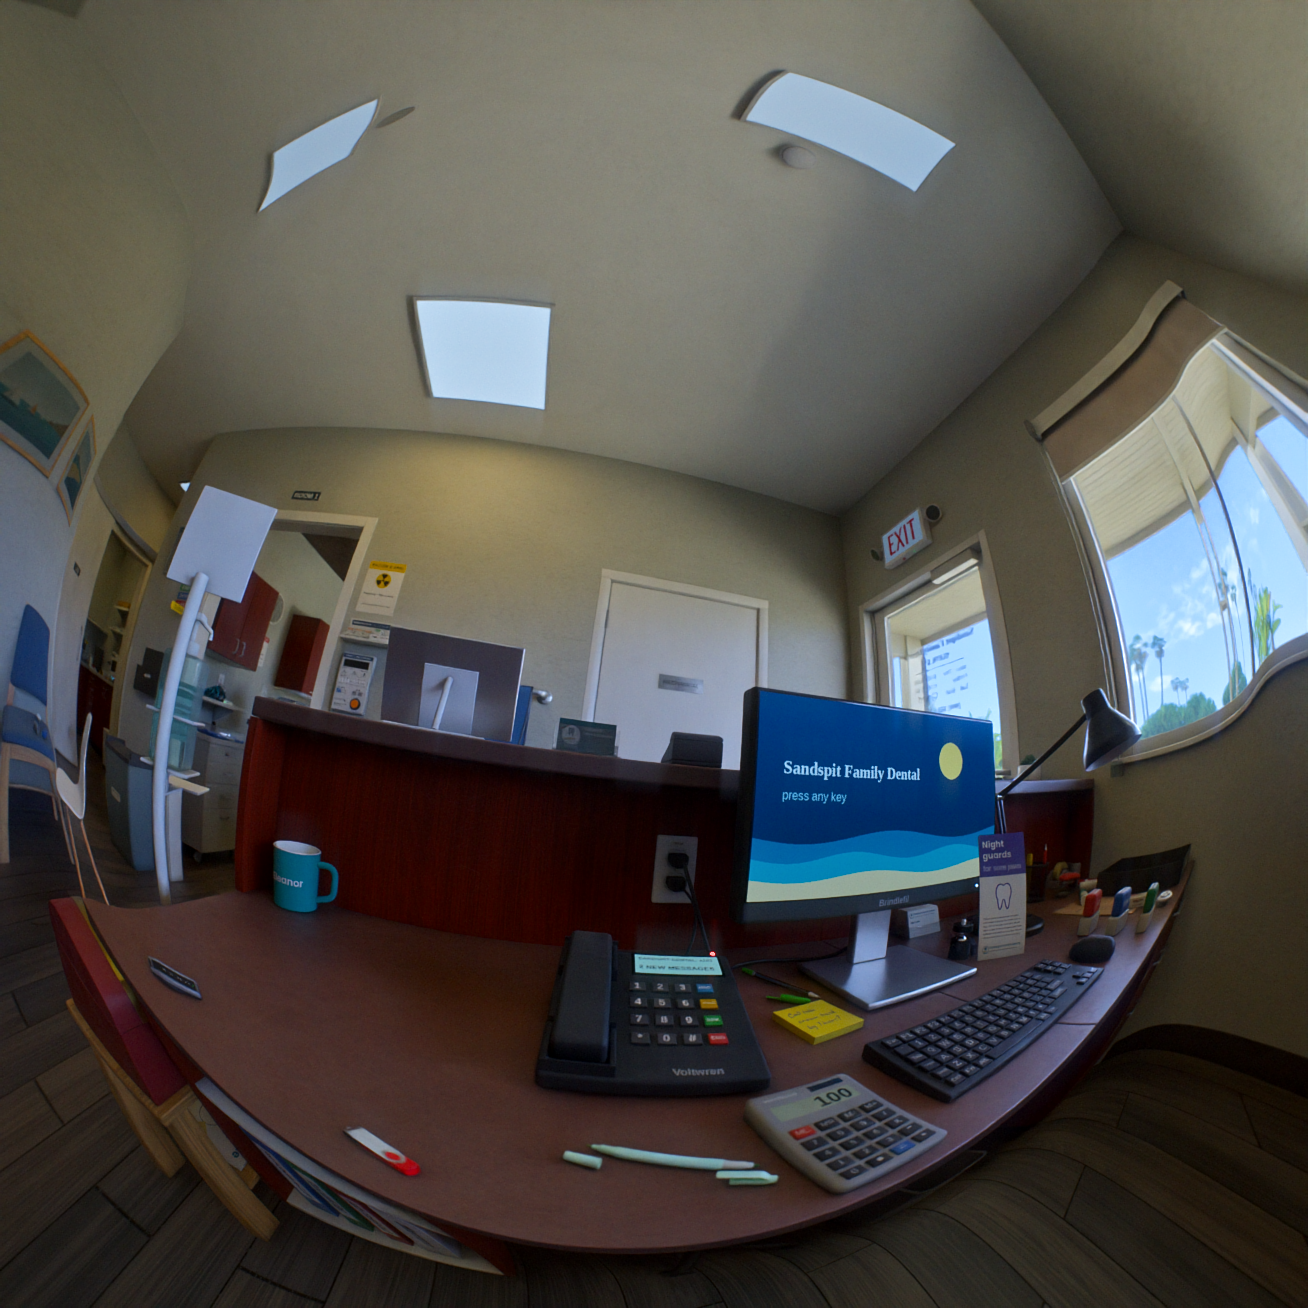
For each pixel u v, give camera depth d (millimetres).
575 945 399
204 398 1450
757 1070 269
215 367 1262
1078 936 430
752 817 524
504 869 627
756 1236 59
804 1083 266
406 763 633
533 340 1590
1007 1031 237
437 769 643
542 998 422
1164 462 1345
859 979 478
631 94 442
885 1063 262
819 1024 367
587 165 817
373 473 2013
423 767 638
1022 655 1274
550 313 1452
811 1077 274
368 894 561
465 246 1114
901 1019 361
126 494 1538
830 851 534
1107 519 2267
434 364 1682
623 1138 194
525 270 1261
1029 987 311
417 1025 298
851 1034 348
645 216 1040
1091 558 1001
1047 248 517
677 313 1454
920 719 623
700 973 417
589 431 2163
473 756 571
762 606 2317
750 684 2195
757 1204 106
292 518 1832
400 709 722
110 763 963
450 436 2173
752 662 2230
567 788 683
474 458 2168
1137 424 634
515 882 625
